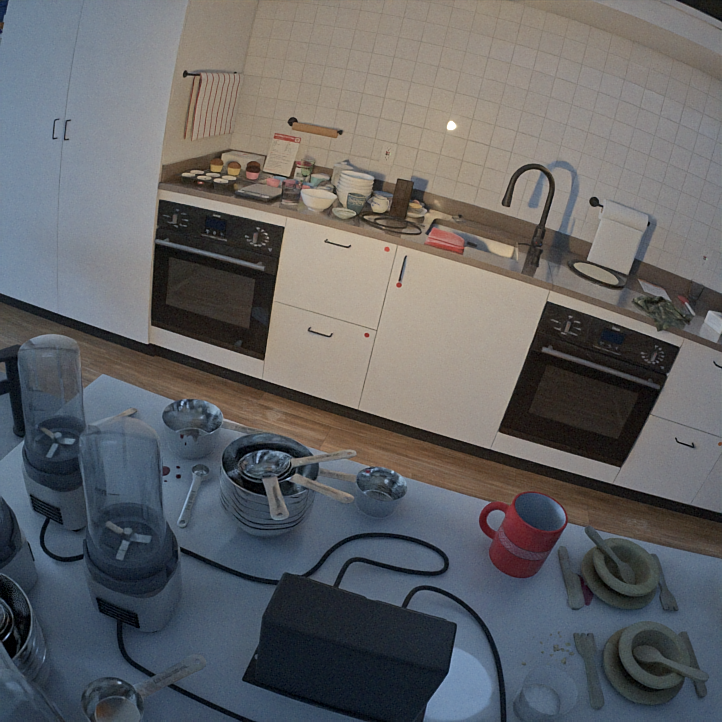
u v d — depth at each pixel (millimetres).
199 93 2148
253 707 482
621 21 1790
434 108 2482
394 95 2493
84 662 467
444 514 804
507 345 2245
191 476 760
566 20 2127
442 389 2399
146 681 445
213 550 656
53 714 400
